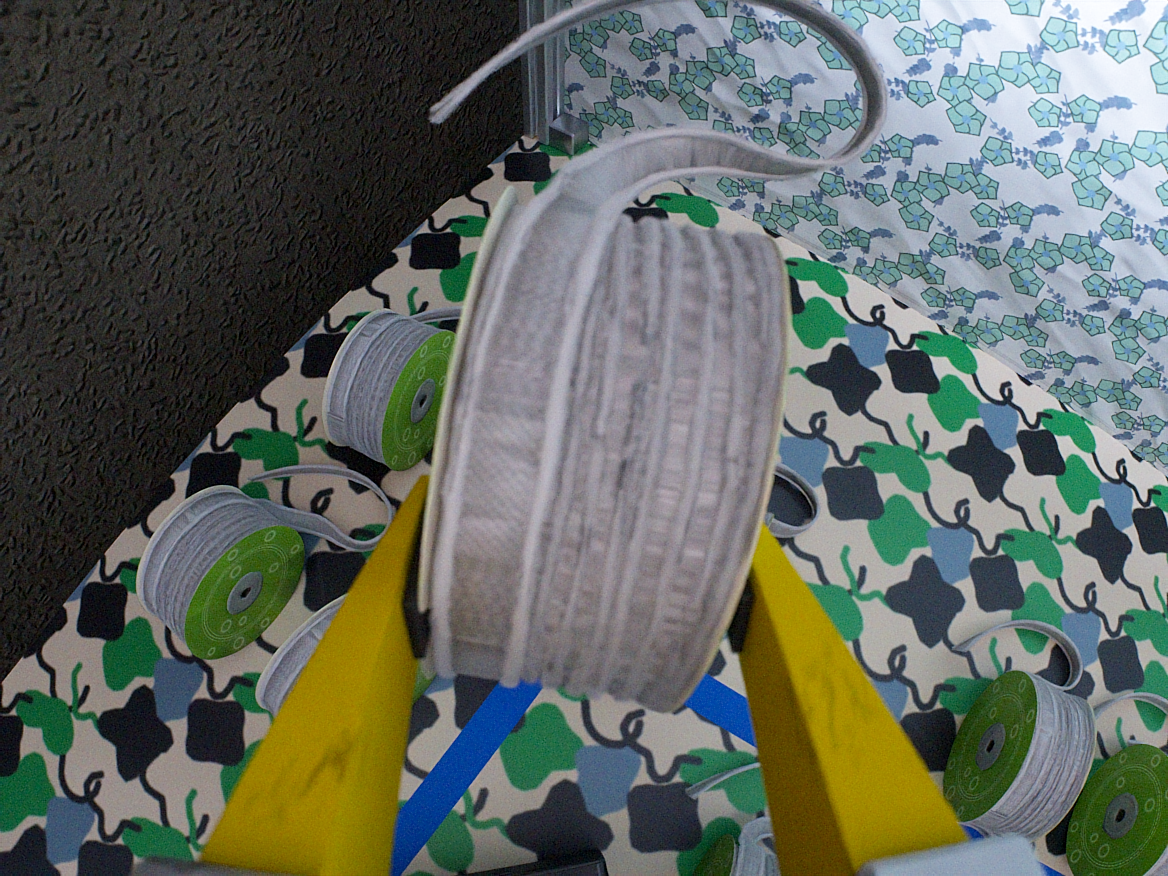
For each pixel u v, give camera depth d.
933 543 0.498
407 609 0.103
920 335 0.586
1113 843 0.348
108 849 0.372
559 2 0.549
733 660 0.456
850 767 0.073
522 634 0.110
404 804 0.405
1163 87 0.327
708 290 0.113
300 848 0.063
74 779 0.390
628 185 0.167
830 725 0.078
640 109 0.610
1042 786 0.331
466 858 0.392
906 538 0.499
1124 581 0.485
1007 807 0.337
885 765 0.072
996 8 0.359
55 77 0.426
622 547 0.105
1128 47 0.324
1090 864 0.354
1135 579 0.485
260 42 0.578
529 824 0.404
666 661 0.115
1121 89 0.344
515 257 0.110
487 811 0.406
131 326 0.635
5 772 0.386
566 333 0.103
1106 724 0.431
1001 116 0.415
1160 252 0.402
